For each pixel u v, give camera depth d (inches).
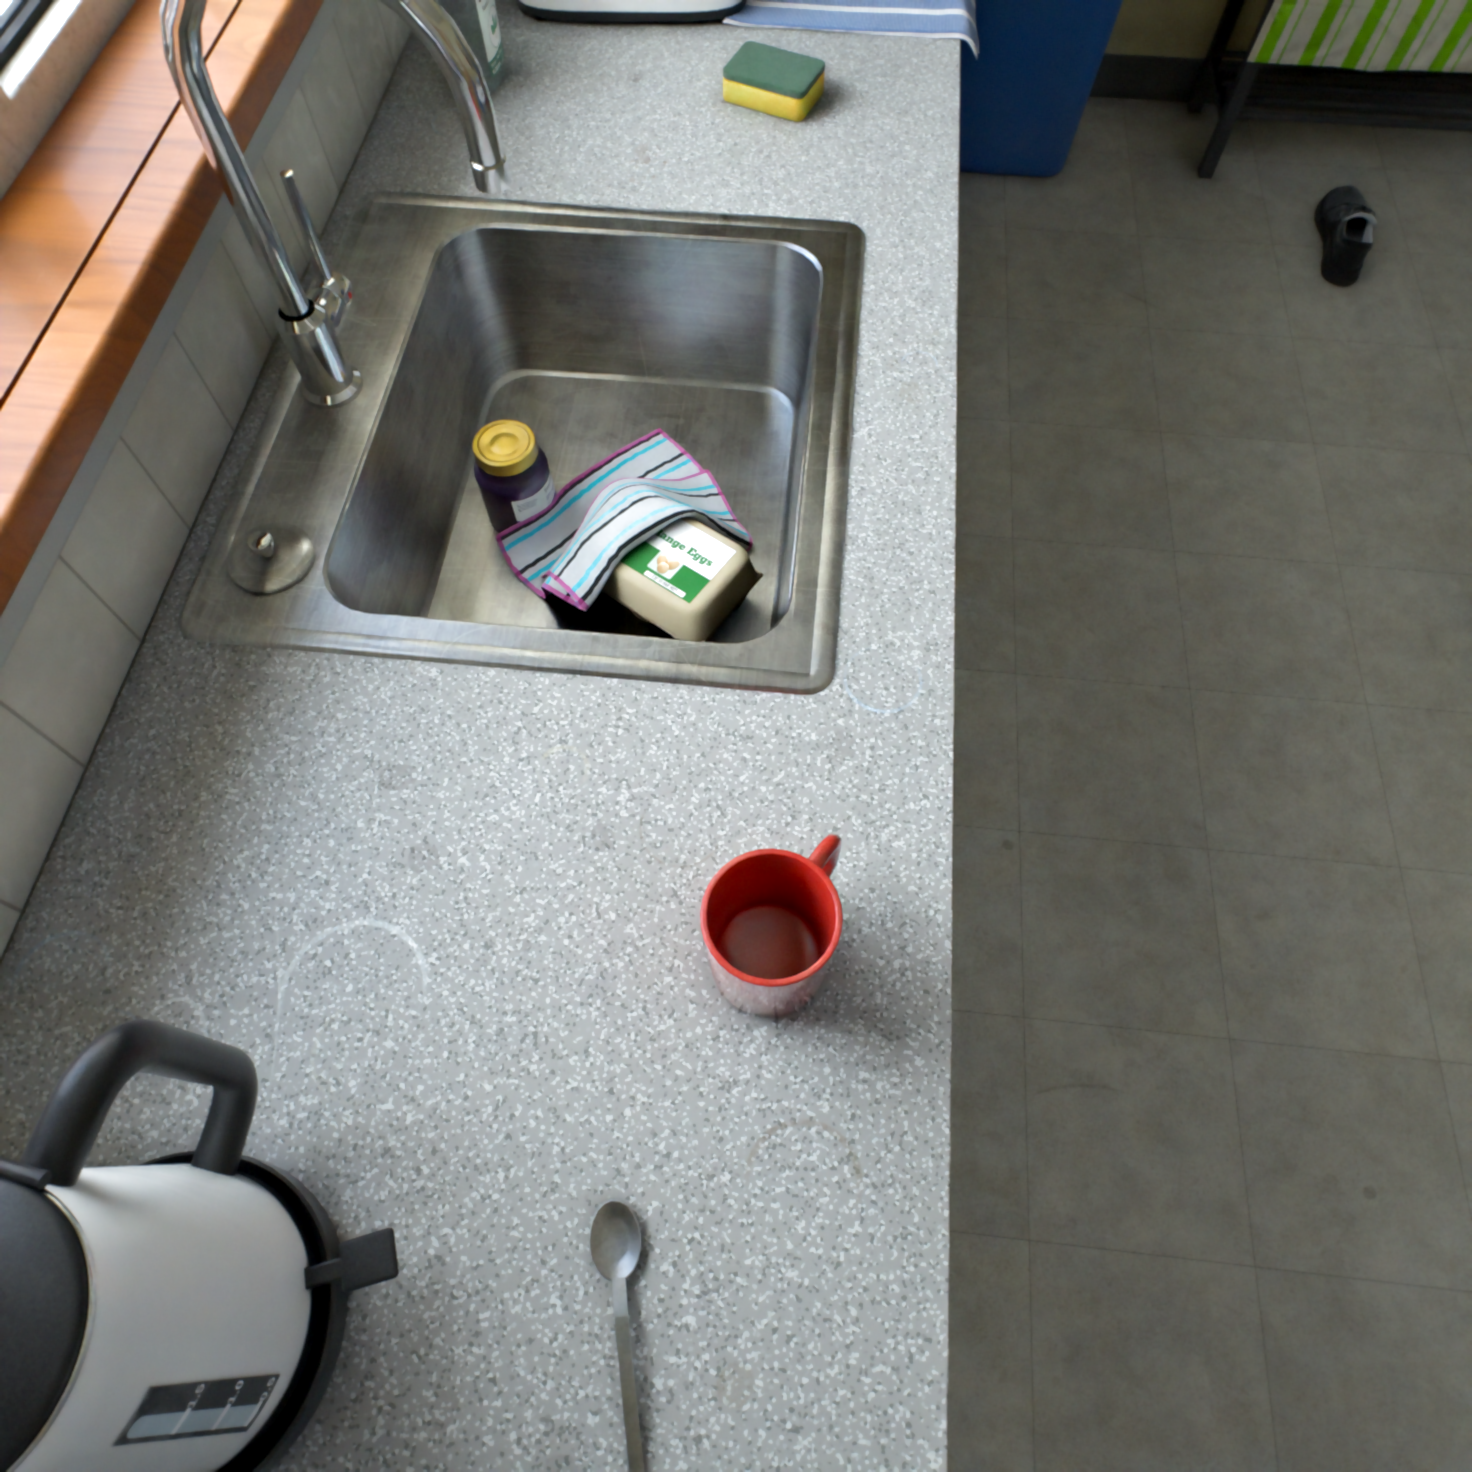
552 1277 22.95
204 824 28.09
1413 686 71.07
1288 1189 56.40
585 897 27.05
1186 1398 51.96
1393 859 65.22
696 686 30.01
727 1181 23.84
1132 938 62.97
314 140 38.22
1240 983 61.65
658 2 44.79
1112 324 87.75
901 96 43.26
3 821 26.03
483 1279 22.94
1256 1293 54.09
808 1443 21.50
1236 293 89.43
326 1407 21.85
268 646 30.70
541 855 27.60
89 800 28.44
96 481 27.79
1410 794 67.30
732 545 37.29
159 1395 16.92
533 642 30.64
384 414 35.33
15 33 29.64
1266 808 66.91
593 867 27.44
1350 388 84.12
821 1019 25.54
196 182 29.11
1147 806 67.03
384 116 42.85
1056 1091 58.86
